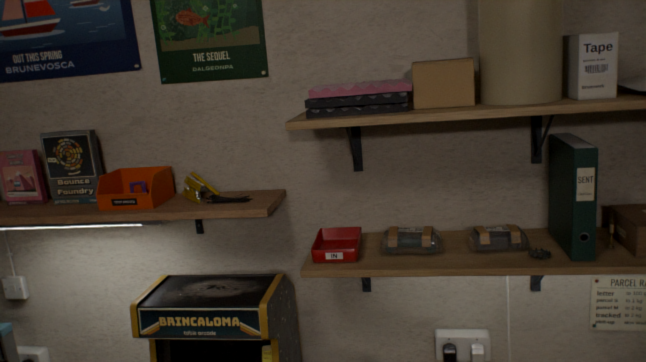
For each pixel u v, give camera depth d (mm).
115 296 1627
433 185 1388
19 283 1644
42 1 1442
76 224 1393
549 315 1419
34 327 1704
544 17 1062
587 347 1423
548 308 1415
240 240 1515
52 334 1699
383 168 1399
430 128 1355
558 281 1394
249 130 1435
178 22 1395
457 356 1445
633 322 1384
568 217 1157
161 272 1581
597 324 1401
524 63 1082
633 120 1273
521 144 1328
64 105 1506
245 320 1172
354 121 1126
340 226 1456
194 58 1410
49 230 1610
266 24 1361
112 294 1627
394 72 1337
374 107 1165
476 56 1297
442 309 1465
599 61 1077
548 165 1330
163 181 1419
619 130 1283
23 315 1700
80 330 1678
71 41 1455
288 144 1426
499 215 1379
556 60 1095
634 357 1409
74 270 1629
